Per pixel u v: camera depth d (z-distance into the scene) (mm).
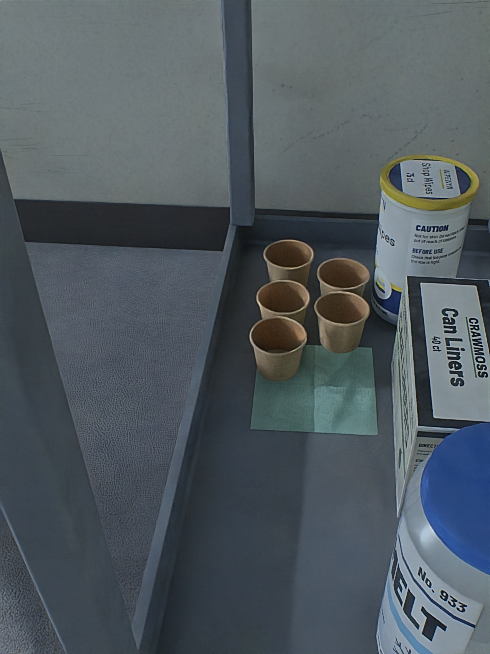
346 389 927
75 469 356
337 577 731
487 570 473
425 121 1189
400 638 591
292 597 716
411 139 1213
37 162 1333
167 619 702
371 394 918
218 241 1397
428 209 876
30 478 330
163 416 1094
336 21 1100
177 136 1264
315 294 1077
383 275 985
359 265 1036
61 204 1384
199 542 766
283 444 864
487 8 1058
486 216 1292
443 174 923
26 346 288
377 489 811
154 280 1349
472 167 1233
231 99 998
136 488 995
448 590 497
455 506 498
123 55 1178
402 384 814
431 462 528
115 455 1040
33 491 336
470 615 497
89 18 1143
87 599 402
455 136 1199
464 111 1169
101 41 1166
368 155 1243
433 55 1115
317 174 1280
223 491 815
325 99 1186
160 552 707
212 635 688
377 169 1258
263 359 917
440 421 688
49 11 1143
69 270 1380
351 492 809
